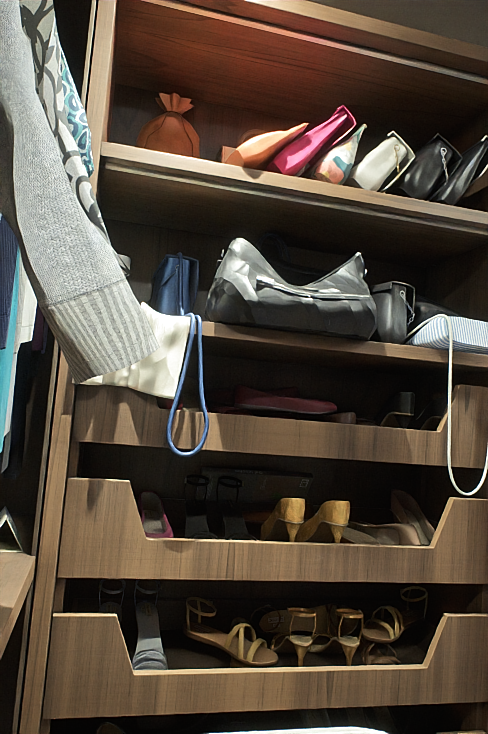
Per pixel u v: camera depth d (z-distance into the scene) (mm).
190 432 1181
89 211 548
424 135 1714
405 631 1603
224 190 1277
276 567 1208
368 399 1698
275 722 1564
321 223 1440
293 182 1241
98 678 1113
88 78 1156
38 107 379
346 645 1293
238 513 1437
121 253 1551
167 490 1546
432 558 1294
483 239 1458
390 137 1338
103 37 1151
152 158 1171
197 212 1436
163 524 1376
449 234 1442
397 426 1479
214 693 1164
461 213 1335
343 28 1275
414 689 1266
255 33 1317
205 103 1630
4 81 360
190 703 1152
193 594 1547
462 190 1340
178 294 1332
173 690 1145
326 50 1356
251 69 1456
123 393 1154
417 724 1409
